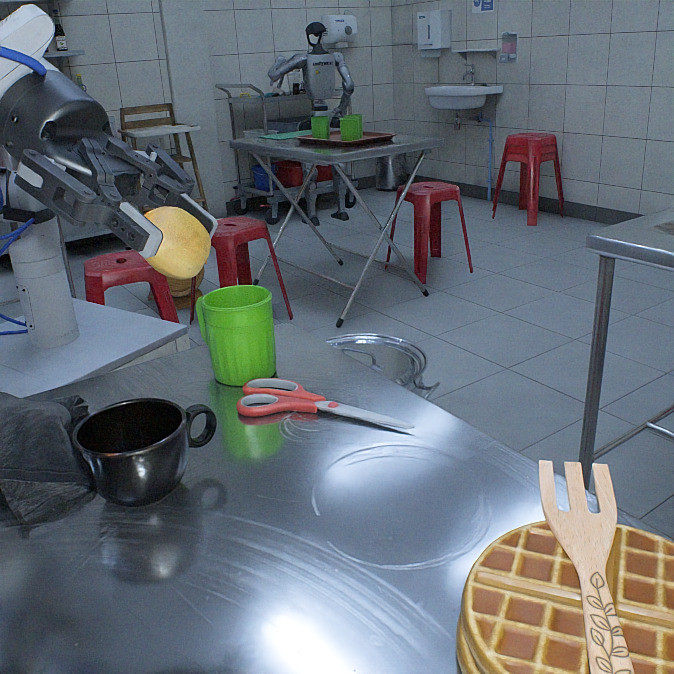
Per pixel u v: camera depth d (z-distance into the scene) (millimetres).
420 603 463
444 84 5128
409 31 5285
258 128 5049
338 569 499
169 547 532
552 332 2720
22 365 1188
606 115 4052
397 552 512
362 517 554
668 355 2461
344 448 653
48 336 1247
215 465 638
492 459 620
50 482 591
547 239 3998
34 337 1253
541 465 522
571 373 2375
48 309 1229
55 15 4040
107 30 4238
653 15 3630
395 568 496
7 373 1160
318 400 732
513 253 3770
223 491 599
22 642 447
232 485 606
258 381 777
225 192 5054
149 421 630
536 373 2392
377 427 686
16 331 1330
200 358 870
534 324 2808
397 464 623
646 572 426
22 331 1329
